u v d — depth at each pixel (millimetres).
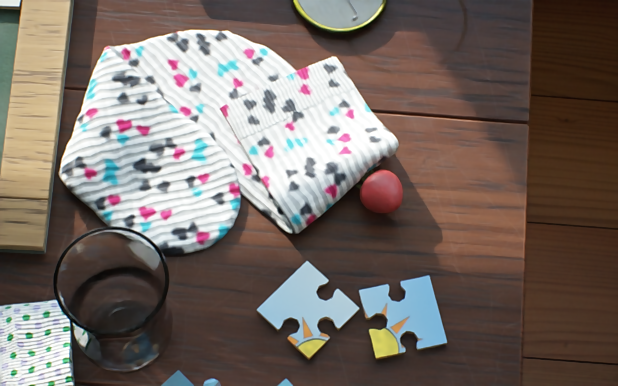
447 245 933
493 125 962
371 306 914
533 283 1692
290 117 953
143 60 971
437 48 981
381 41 982
